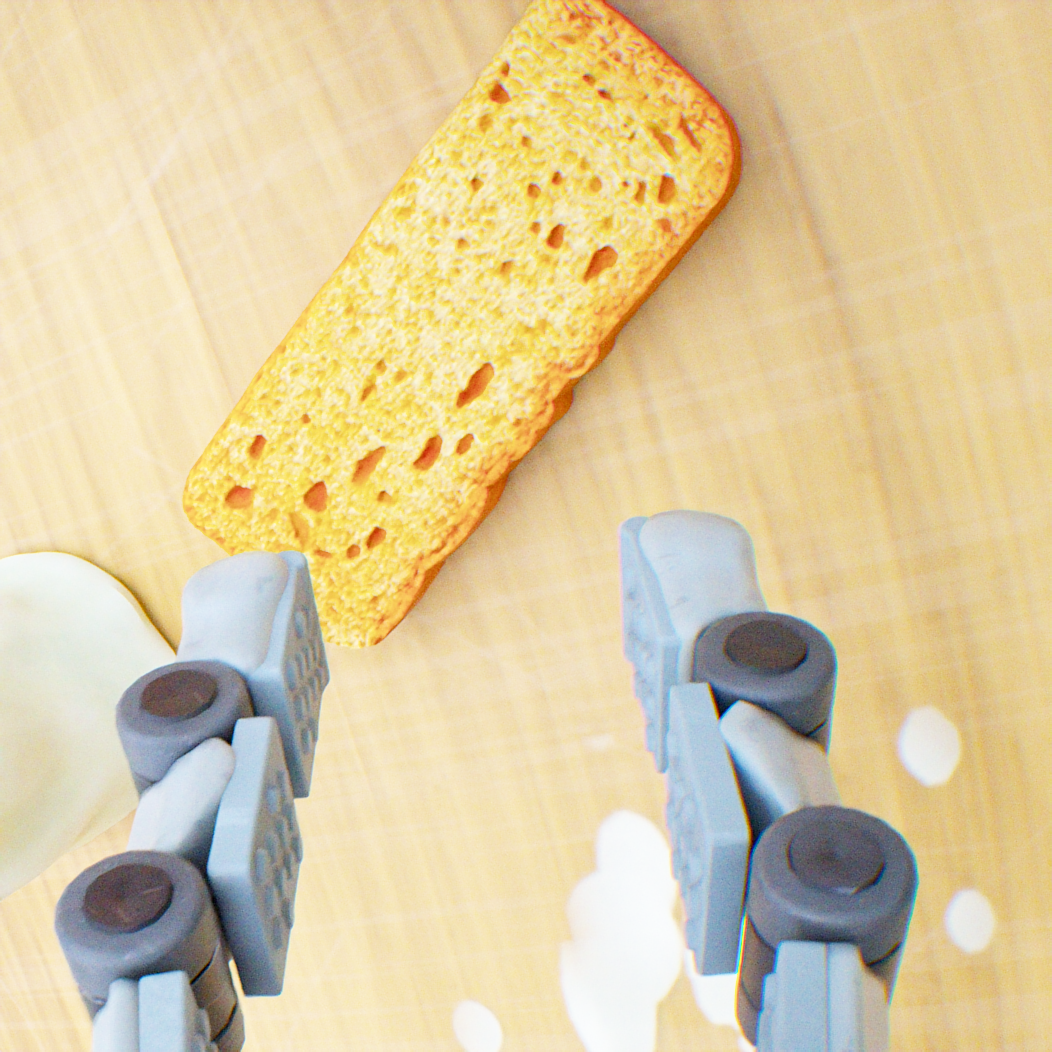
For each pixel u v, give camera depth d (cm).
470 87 18.2
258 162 20.4
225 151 20.6
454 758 23.0
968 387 16.1
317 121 19.6
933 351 16.2
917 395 16.5
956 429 16.4
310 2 18.8
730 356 17.8
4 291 24.0
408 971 25.3
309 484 20.9
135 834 12.4
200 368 22.6
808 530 18.2
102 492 24.7
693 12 16.0
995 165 14.7
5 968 31.4
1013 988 18.9
